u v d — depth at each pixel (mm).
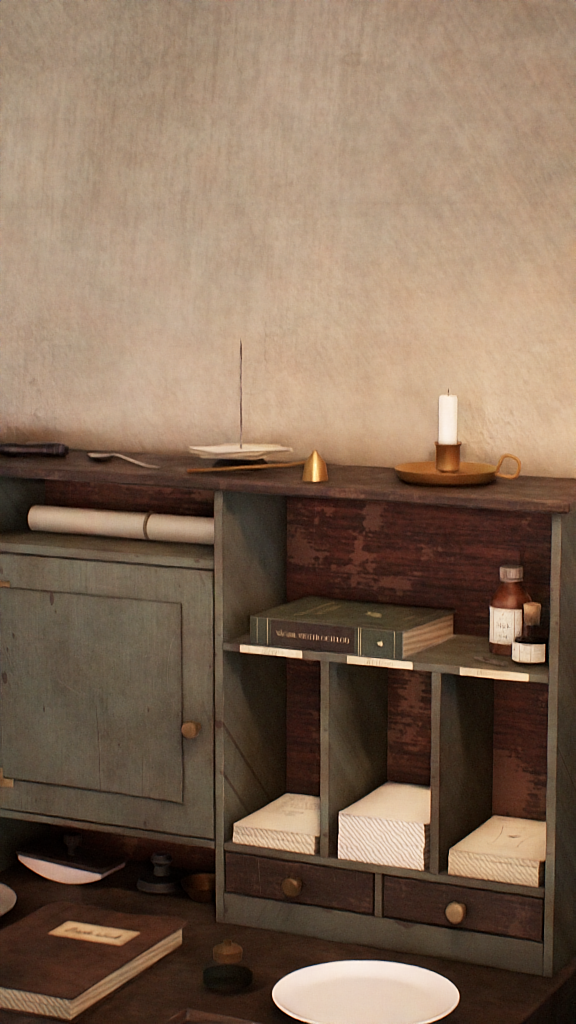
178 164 2803
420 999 2414
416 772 2745
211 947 2606
